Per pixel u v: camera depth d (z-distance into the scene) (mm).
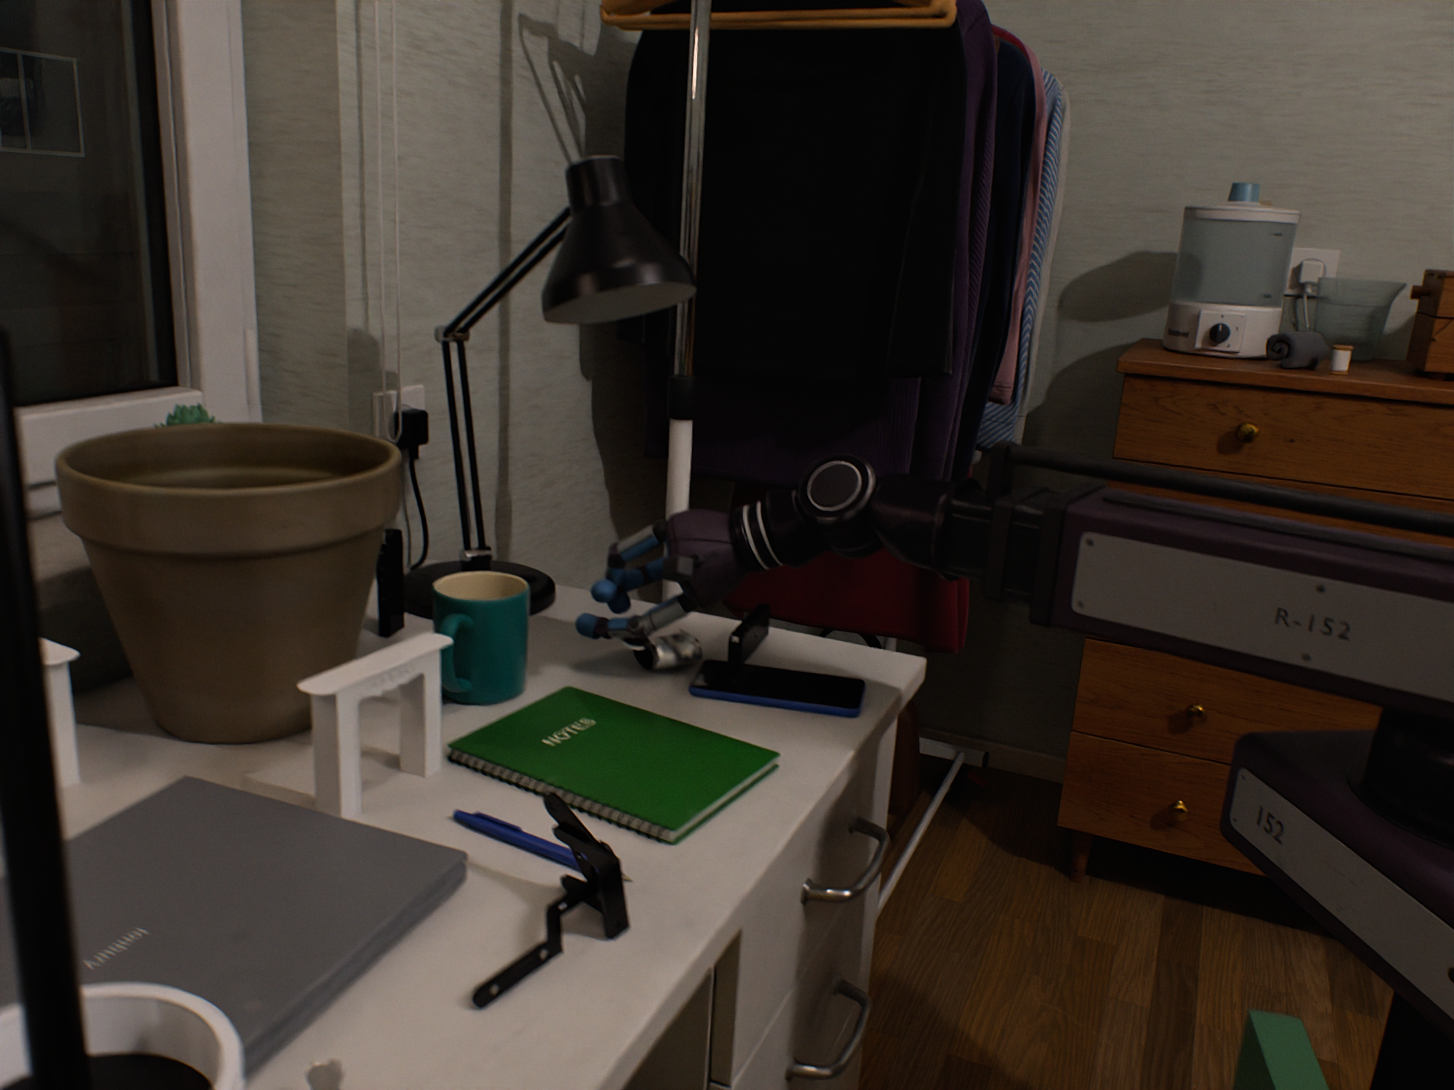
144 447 963
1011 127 1599
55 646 806
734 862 772
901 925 1997
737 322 1516
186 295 1169
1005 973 1883
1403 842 710
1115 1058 1703
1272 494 791
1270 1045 415
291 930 639
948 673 2601
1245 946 1990
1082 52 2207
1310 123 2082
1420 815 725
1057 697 2511
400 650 832
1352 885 736
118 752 875
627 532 1898
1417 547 760
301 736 917
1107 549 824
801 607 2021
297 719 910
